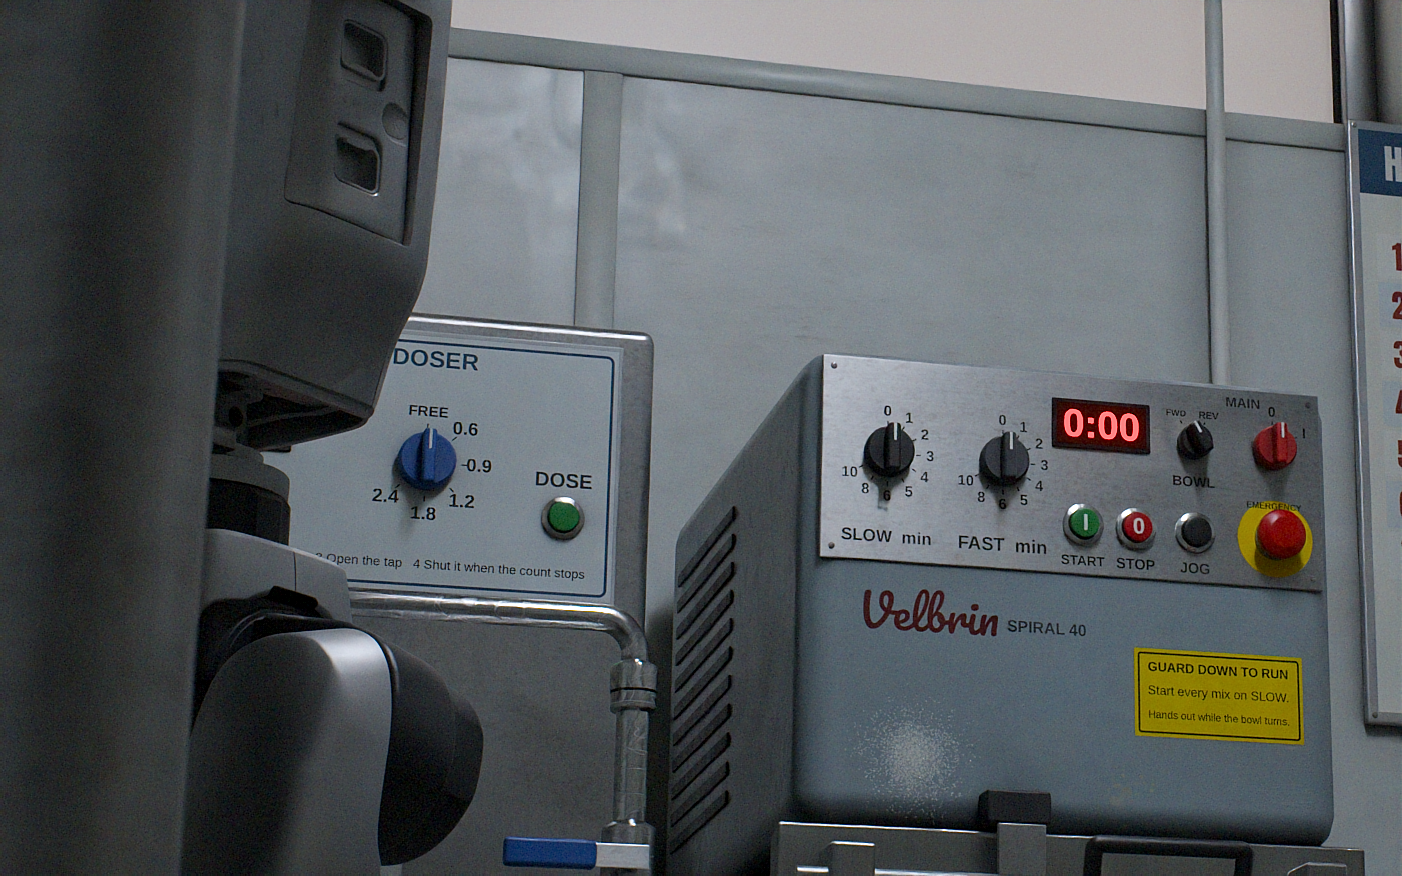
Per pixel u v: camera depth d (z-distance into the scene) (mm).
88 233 398
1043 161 3867
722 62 3785
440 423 2978
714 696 3236
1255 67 4116
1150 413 3073
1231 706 3011
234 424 1739
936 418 3012
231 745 1557
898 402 3006
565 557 2974
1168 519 3046
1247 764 2999
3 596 383
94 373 394
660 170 3730
